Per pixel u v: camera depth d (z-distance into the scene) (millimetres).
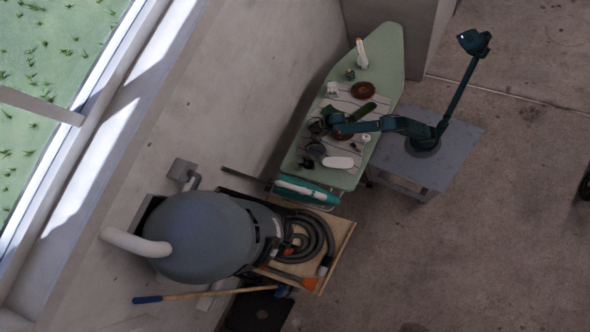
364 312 2484
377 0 1844
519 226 2409
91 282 1141
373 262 2531
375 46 1868
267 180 2181
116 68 1021
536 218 2399
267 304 2600
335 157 1778
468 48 1364
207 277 1122
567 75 2519
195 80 1181
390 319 2447
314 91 2242
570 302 2275
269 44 1504
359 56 1696
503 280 2369
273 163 2148
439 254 2467
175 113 1164
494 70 2615
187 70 1125
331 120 1420
